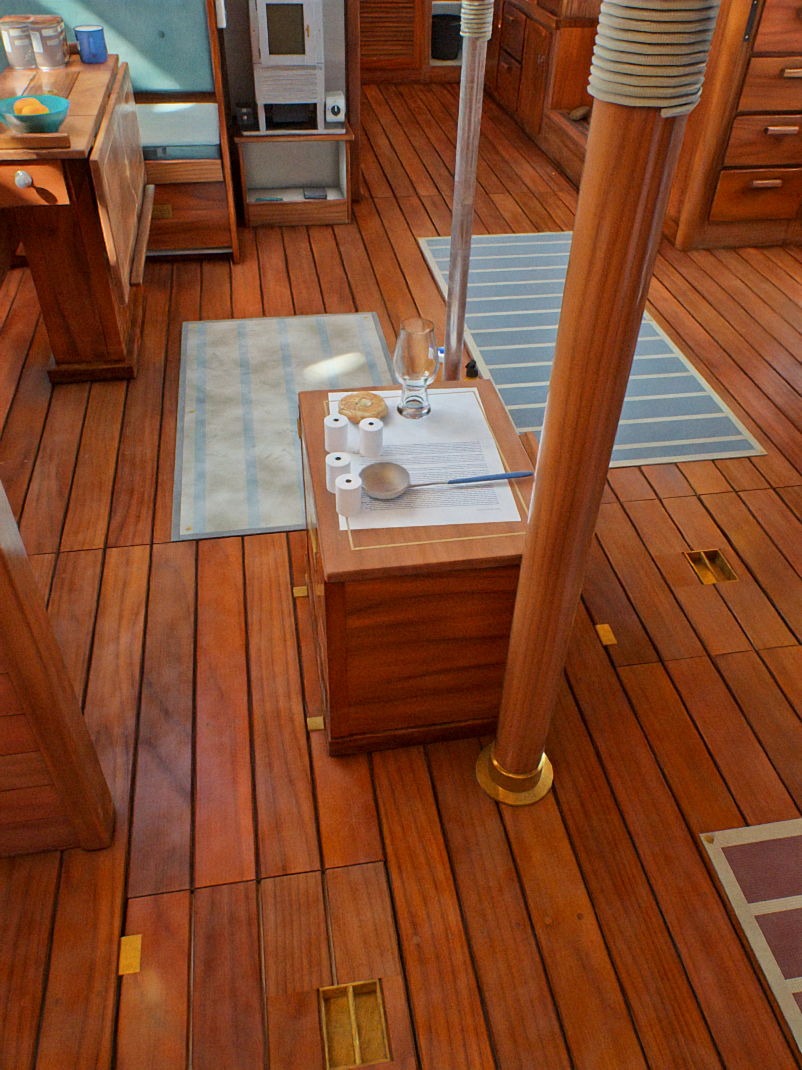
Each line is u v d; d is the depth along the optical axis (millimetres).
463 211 1564
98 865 1430
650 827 1511
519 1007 1279
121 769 1572
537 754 1493
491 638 1474
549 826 1507
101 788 1412
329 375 2662
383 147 4449
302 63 3204
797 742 1658
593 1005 1284
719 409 2572
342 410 1597
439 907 1391
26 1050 1217
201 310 2997
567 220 3730
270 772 1576
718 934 1370
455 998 1286
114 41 3234
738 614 1921
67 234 2339
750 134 3227
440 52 5526
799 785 1585
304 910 1382
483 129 4745
